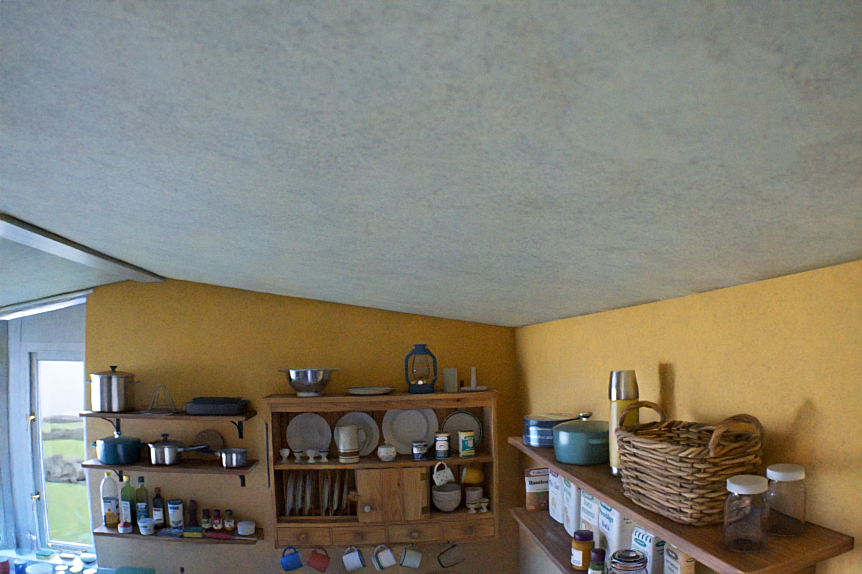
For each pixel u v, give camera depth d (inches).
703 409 41.09
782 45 10.19
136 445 86.08
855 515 23.84
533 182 22.69
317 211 32.63
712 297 40.13
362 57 14.26
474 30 12.34
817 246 24.08
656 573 41.47
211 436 92.82
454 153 20.71
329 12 12.18
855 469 24.36
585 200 23.95
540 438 63.85
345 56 14.29
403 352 99.83
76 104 18.55
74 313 97.57
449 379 94.77
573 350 72.00
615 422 46.92
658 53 11.84
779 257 27.45
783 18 9.29
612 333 59.59
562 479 63.58
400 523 86.93
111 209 38.70
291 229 38.87
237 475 93.19
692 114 14.42
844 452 25.40
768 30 9.84
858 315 24.93
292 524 84.76
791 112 12.86
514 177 22.44
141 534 82.97
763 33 9.99
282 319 97.97
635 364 53.83
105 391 83.65
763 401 33.45
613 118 15.72
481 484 97.74
